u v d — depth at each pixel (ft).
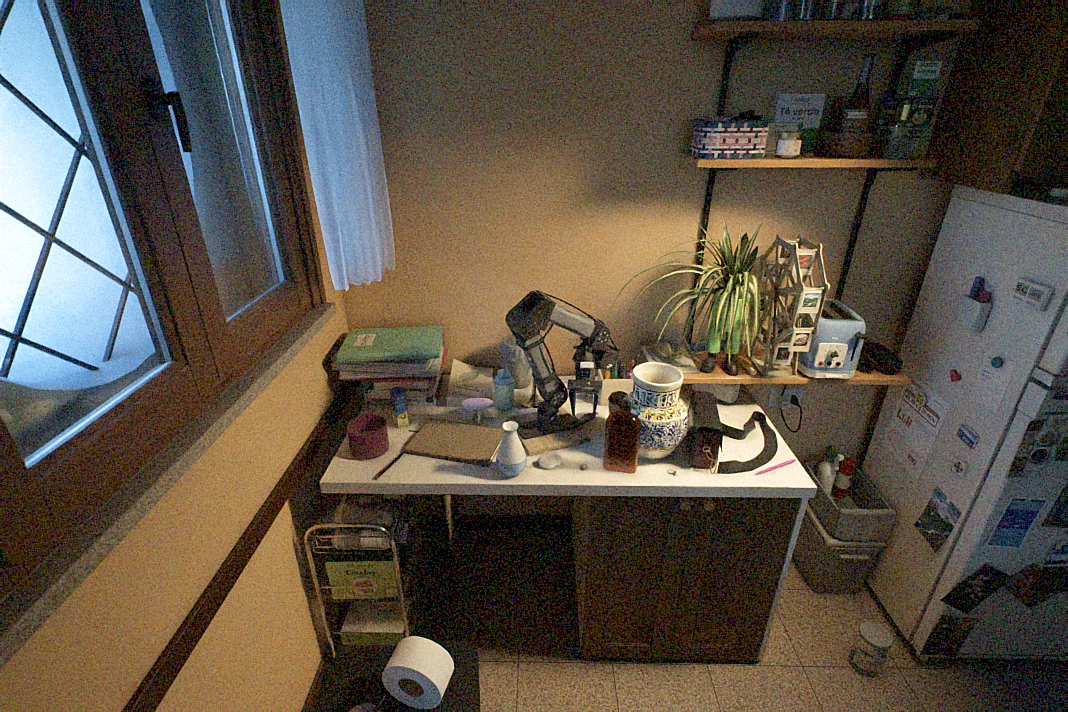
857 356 5.455
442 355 6.209
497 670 5.827
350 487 4.801
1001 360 4.775
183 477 3.459
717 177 5.606
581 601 5.878
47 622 2.508
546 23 5.036
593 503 4.941
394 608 5.933
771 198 5.689
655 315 6.287
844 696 5.570
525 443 5.215
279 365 4.384
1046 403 4.414
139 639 3.087
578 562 6.340
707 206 5.736
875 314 6.234
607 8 4.976
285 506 4.857
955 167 5.082
